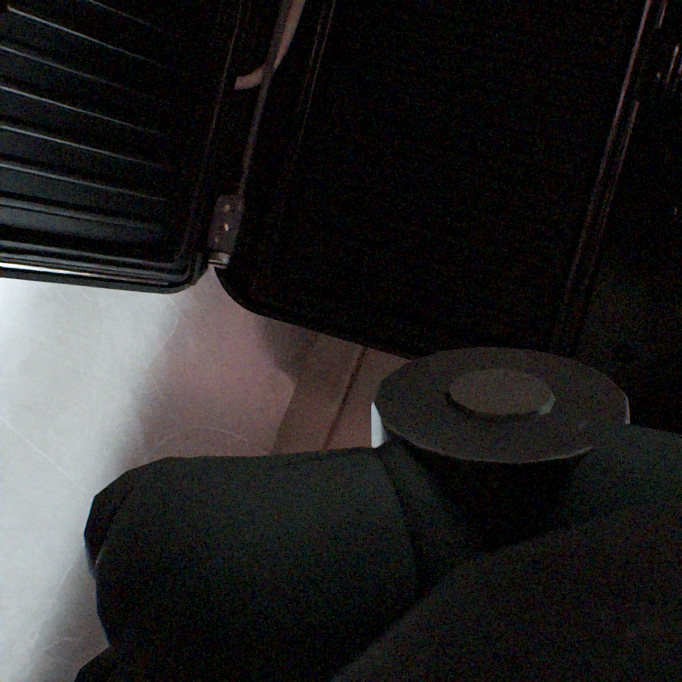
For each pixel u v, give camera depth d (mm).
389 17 407
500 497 72
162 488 71
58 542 454
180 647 67
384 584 70
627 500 69
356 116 409
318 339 691
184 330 484
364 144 411
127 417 469
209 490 70
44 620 460
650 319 376
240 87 414
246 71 425
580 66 384
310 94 410
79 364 437
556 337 384
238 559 67
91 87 359
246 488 70
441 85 402
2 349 402
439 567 71
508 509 72
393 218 406
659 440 71
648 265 376
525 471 71
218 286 495
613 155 376
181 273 407
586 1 382
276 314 421
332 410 675
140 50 367
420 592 71
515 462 71
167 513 69
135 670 70
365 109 411
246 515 68
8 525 429
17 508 430
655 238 375
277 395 557
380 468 73
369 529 70
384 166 409
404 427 75
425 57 403
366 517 70
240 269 439
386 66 405
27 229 352
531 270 393
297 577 68
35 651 461
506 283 393
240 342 520
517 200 394
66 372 432
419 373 82
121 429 467
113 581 69
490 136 397
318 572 68
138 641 68
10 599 440
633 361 378
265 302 419
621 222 378
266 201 443
